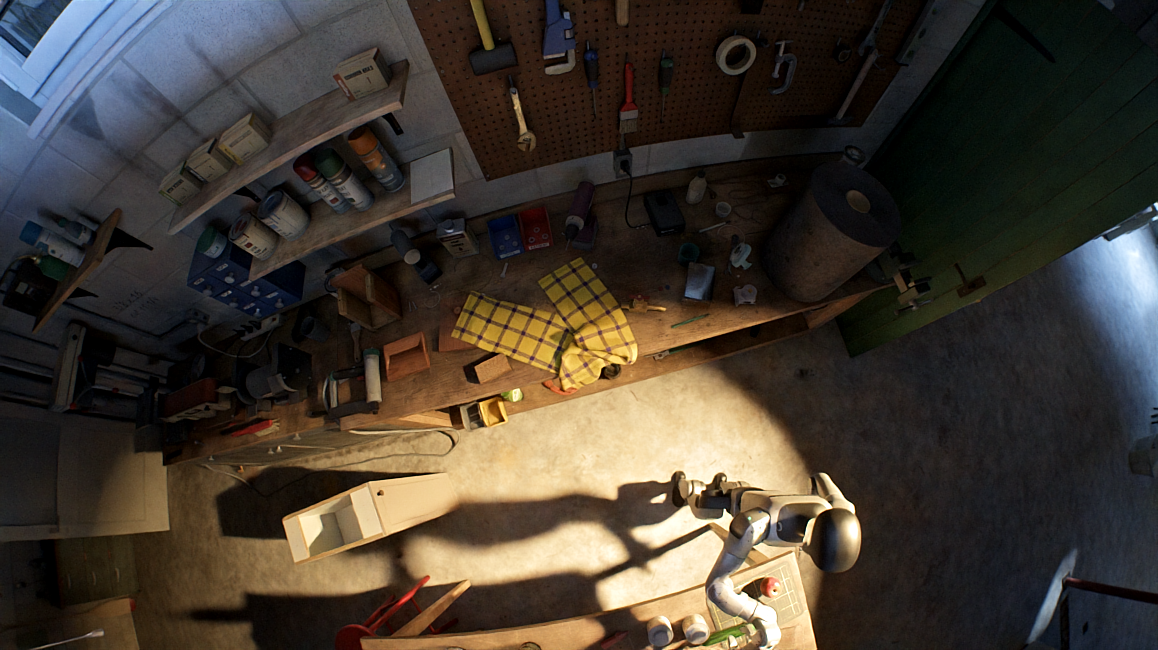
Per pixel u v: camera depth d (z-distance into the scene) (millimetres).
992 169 807
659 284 1189
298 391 1043
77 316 614
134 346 955
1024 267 790
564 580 1690
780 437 1879
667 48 725
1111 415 1679
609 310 1163
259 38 393
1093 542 1360
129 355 983
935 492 1708
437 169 854
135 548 1580
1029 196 697
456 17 531
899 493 1731
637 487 1832
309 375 1129
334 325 1253
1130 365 1801
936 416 1854
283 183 747
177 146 469
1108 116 345
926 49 738
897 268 1062
